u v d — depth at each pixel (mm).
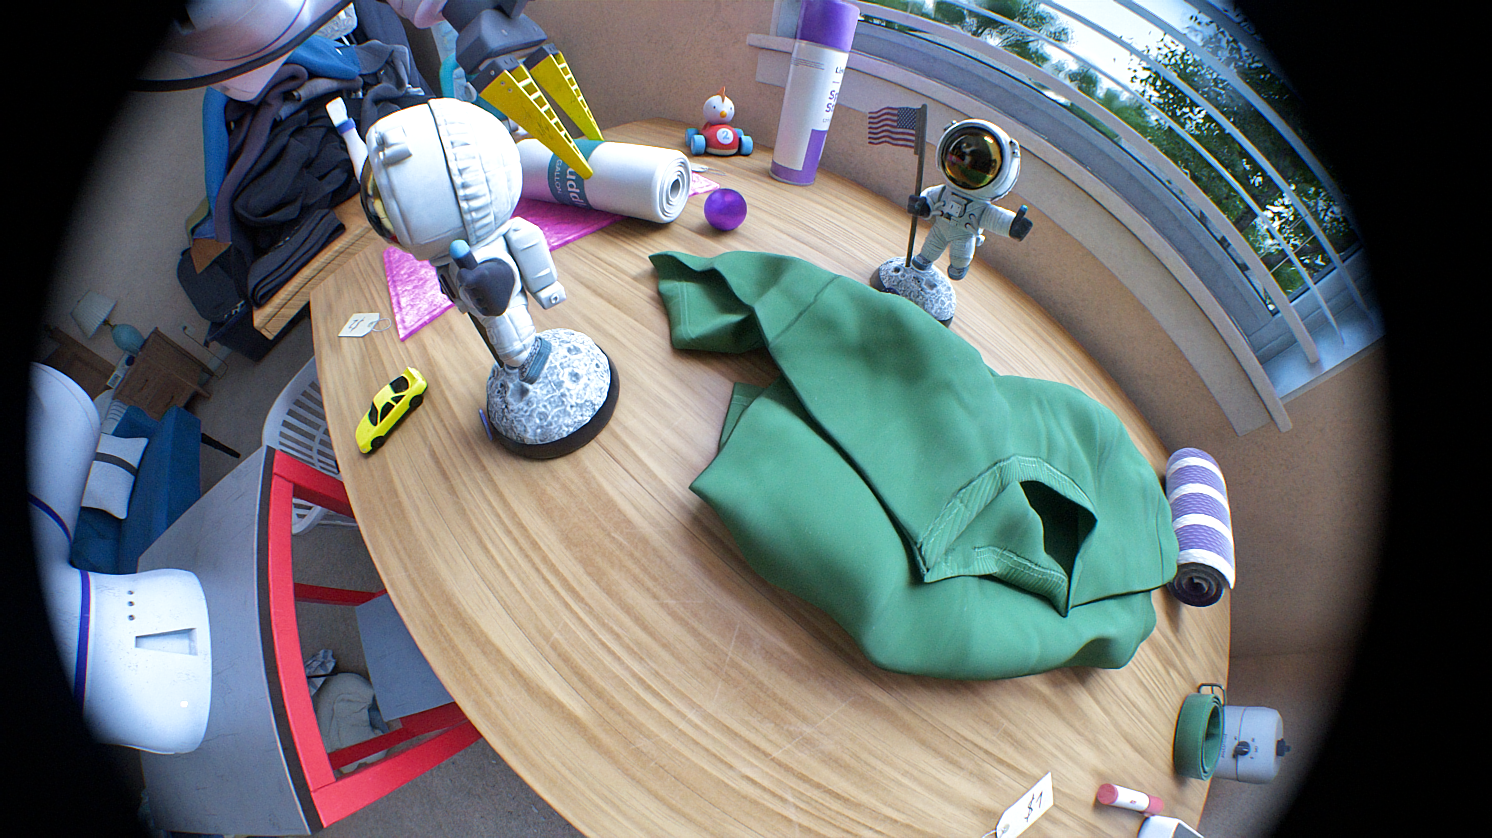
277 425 566
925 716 137
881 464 149
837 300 181
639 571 167
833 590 125
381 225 69
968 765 121
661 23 351
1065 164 192
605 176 243
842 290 182
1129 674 132
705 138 380
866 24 257
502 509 174
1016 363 263
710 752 130
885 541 128
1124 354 275
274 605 142
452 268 99
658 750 128
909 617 127
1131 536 135
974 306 294
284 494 196
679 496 186
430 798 492
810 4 171
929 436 152
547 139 197
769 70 344
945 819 106
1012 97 220
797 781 123
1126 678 131
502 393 170
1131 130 121
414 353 218
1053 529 172
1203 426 202
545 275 126
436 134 59
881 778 122
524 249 111
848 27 183
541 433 174
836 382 180
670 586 165
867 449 154
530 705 131
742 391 211
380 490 169
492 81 133
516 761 116
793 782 123
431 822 454
